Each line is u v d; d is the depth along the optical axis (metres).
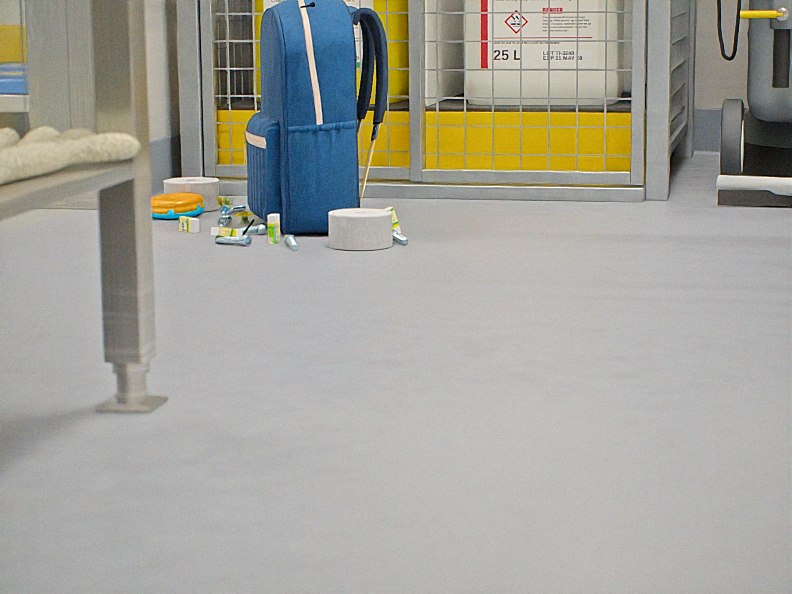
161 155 3.420
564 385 1.831
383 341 2.057
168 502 1.442
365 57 3.027
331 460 1.560
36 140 1.686
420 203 3.266
